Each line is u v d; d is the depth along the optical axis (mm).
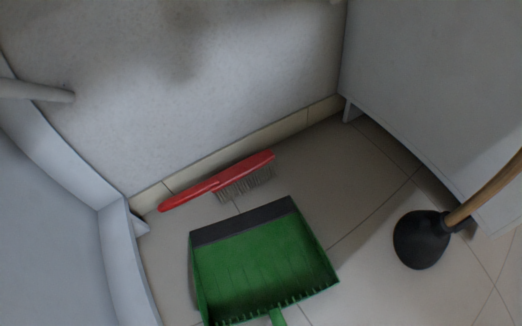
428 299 272
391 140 519
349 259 361
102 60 218
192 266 364
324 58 435
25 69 145
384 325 268
